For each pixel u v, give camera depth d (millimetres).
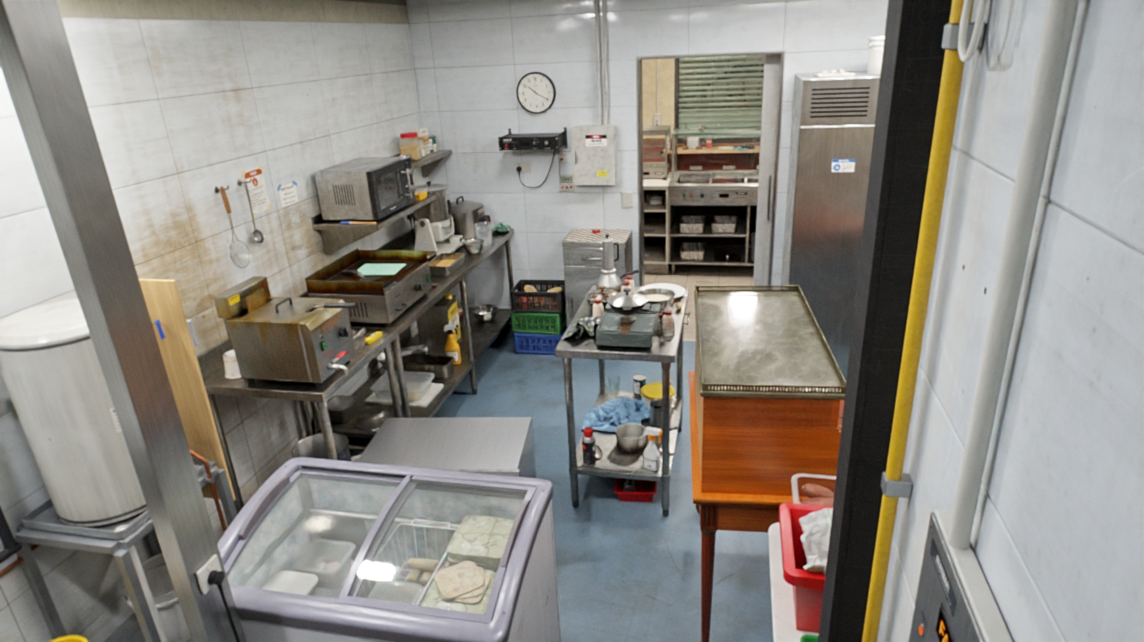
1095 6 531
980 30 705
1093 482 507
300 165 3775
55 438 2163
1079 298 538
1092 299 519
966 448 703
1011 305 635
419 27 4929
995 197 723
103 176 1564
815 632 1842
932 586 784
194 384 2533
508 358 5302
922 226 868
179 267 2979
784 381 2274
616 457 3555
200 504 1892
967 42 776
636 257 5220
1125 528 464
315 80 3881
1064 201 569
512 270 5434
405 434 3313
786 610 1920
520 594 2056
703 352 2510
